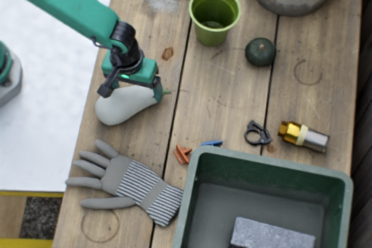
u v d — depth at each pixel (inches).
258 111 71.45
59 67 78.08
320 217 67.29
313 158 69.81
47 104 76.32
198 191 67.57
